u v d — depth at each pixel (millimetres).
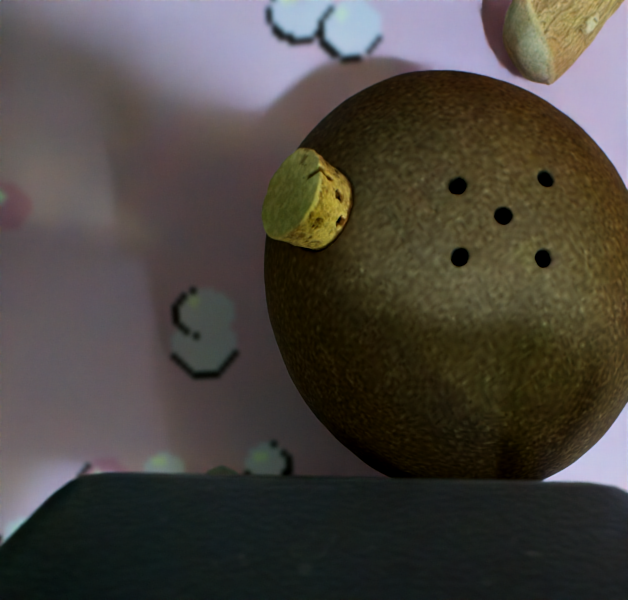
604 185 108
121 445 173
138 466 173
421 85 110
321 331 114
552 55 138
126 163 163
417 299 104
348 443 131
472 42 152
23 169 165
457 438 115
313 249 111
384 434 120
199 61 158
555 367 107
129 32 158
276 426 169
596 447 164
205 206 163
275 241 120
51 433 174
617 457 164
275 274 121
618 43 150
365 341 110
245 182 161
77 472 175
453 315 104
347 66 156
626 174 154
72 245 167
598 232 105
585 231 104
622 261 109
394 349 108
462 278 102
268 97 158
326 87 157
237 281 165
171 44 158
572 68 152
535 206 102
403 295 104
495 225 101
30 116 163
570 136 108
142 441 172
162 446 172
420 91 109
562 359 107
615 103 152
